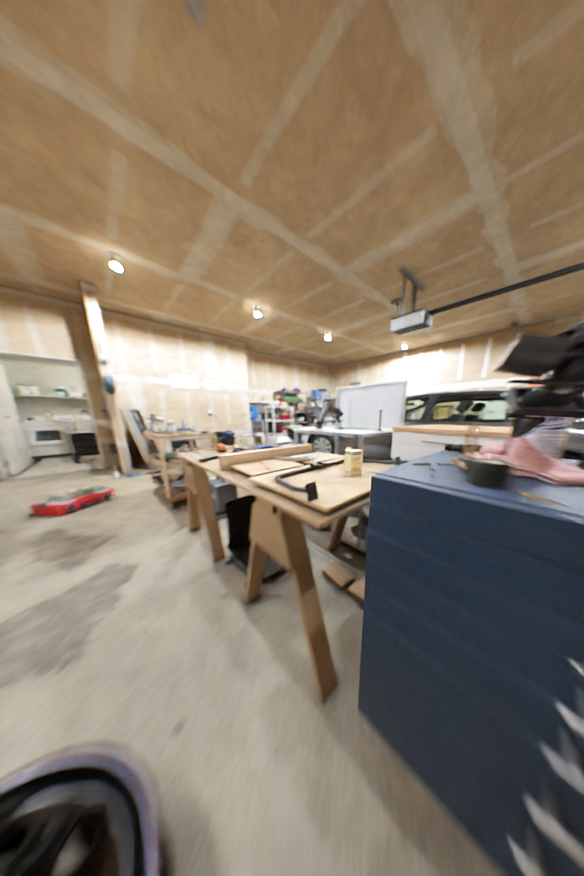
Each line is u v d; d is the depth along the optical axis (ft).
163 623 2.822
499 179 4.649
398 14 2.724
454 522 1.024
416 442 5.438
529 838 0.982
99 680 2.218
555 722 0.877
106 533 4.979
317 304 9.899
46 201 5.082
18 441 10.606
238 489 7.872
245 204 5.176
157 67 3.131
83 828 1.424
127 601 3.158
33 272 7.598
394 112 3.609
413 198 5.050
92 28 2.813
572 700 0.830
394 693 1.463
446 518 1.047
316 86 3.319
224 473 2.968
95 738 1.820
